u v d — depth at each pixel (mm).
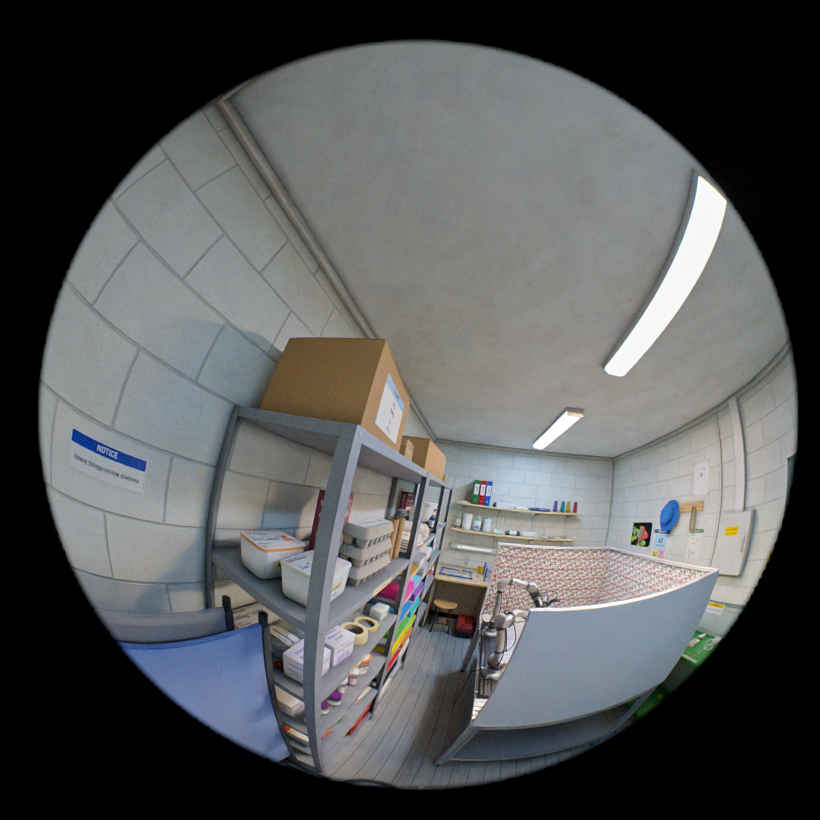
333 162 388
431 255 751
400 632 1030
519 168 349
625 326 755
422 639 1907
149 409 298
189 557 362
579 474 2873
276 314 672
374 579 686
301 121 201
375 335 1333
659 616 298
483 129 252
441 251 725
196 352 417
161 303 274
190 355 401
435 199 522
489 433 2768
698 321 460
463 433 2983
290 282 691
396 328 1237
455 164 388
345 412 553
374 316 1165
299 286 740
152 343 280
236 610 450
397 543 1006
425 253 746
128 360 220
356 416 546
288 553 523
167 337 320
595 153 186
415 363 1567
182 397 395
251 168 303
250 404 632
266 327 644
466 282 847
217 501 500
